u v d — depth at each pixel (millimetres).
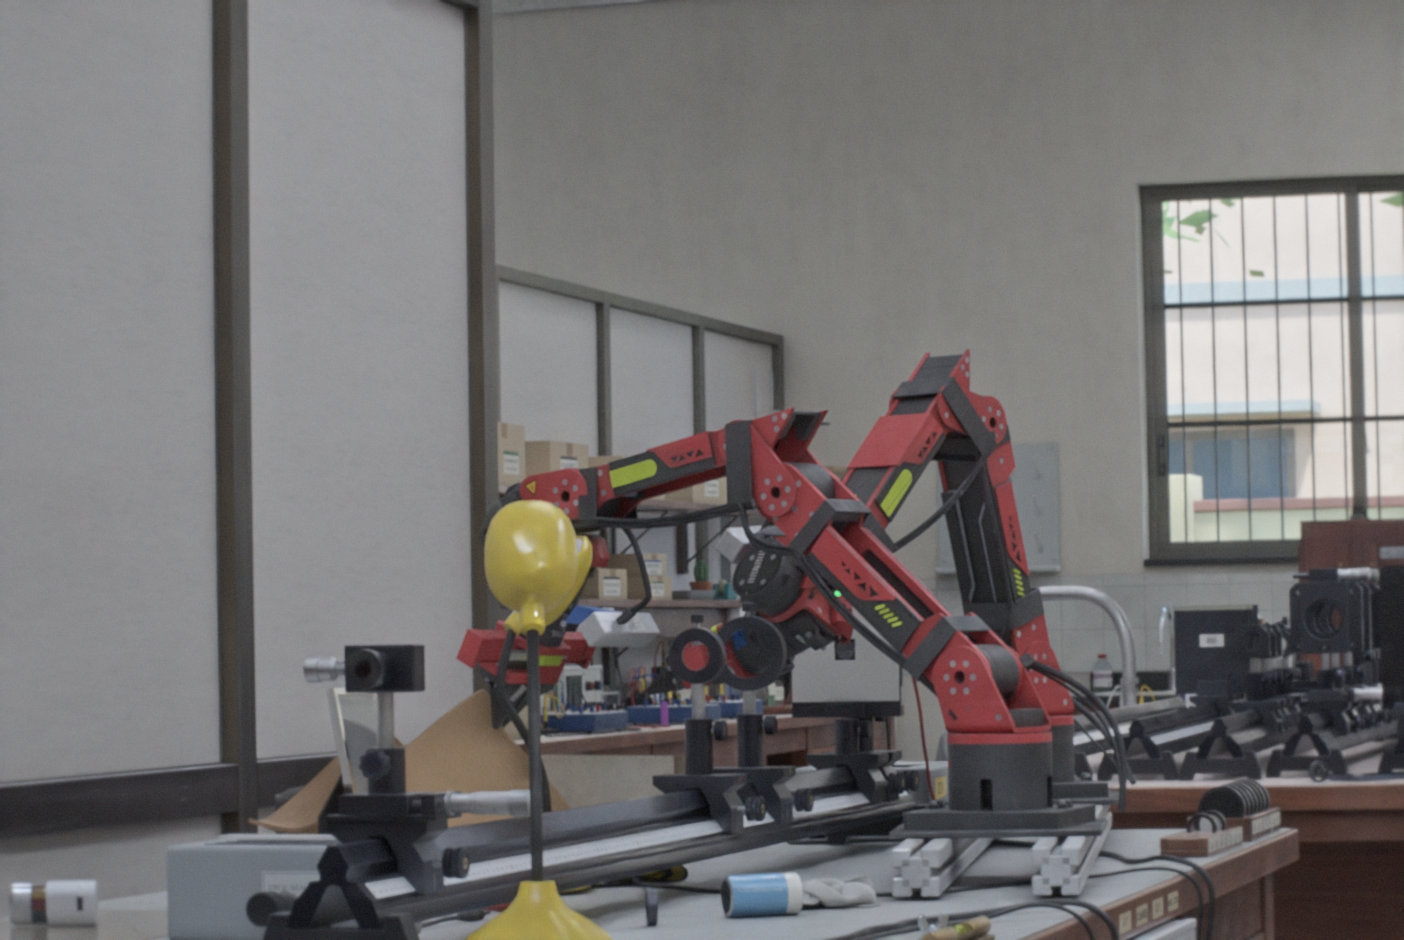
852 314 13410
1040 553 13175
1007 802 3309
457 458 5851
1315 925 5748
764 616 3635
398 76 5651
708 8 13600
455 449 5844
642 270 13644
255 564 5098
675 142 13622
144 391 4777
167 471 4837
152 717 4772
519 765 3690
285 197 5229
